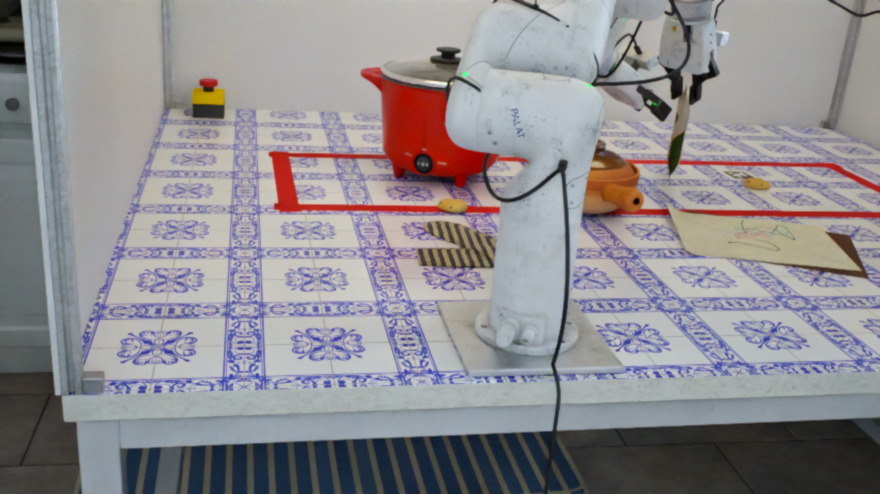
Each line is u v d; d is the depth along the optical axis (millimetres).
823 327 1234
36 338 2433
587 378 1050
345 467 2250
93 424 962
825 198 1818
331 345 1078
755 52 2343
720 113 2388
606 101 2316
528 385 1035
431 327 1143
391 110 1666
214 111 2038
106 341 1046
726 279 1371
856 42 2365
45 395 2462
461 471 2271
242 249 1336
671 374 1075
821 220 1680
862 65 2343
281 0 2077
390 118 1675
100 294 1160
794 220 1668
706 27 1679
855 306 1311
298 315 1146
